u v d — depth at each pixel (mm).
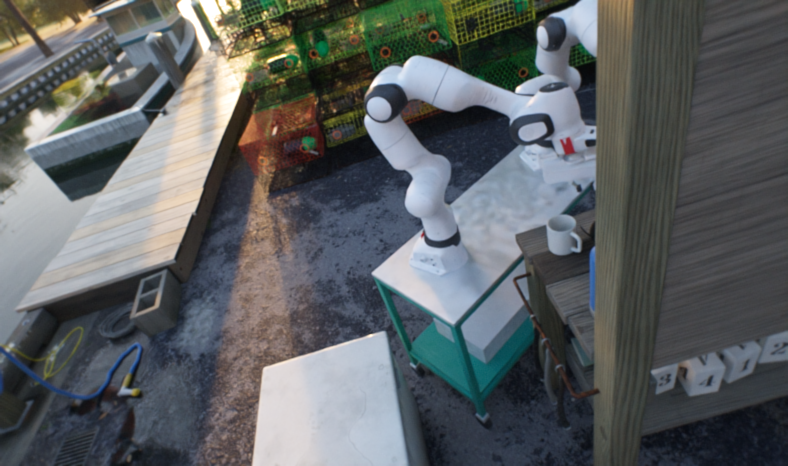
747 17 533
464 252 1573
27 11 30203
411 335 2281
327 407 1468
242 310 2804
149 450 2195
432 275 1575
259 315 2724
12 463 2375
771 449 1493
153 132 5500
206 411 2279
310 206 3538
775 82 592
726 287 846
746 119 621
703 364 1339
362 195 3444
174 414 2320
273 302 2779
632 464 1267
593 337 1093
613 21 549
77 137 6914
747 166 673
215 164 4359
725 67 568
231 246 3415
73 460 2275
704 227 739
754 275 836
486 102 1241
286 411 1501
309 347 2413
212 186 4133
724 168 669
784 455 1471
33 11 29810
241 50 3942
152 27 9778
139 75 8356
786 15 538
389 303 1762
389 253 2825
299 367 1629
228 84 6245
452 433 1837
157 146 5040
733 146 646
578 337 1122
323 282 2790
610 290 832
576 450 1658
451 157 3502
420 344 1955
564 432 1718
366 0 3972
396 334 2313
